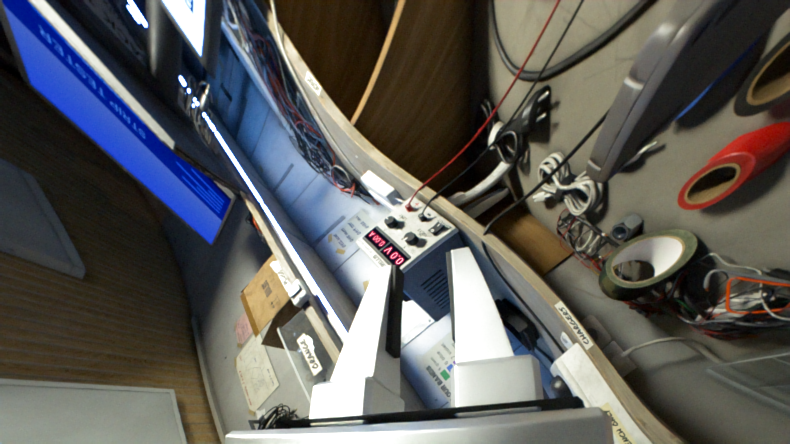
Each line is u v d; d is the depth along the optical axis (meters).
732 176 0.336
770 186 0.326
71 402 0.753
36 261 1.016
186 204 0.751
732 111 0.317
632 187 0.397
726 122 0.322
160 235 1.662
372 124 0.487
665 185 0.371
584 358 0.295
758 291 0.382
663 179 0.370
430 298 0.543
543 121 0.448
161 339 1.176
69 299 0.995
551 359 0.495
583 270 0.589
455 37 0.481
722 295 0.378
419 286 0.487
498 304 0.510
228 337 1.201
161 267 1.471
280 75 0.635
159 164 0.707
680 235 0.384
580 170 0.439
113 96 0.658
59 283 1.019
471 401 0.054
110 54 0.544
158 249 1.556
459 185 0.740
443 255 0.436
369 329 0.076
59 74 0.664
